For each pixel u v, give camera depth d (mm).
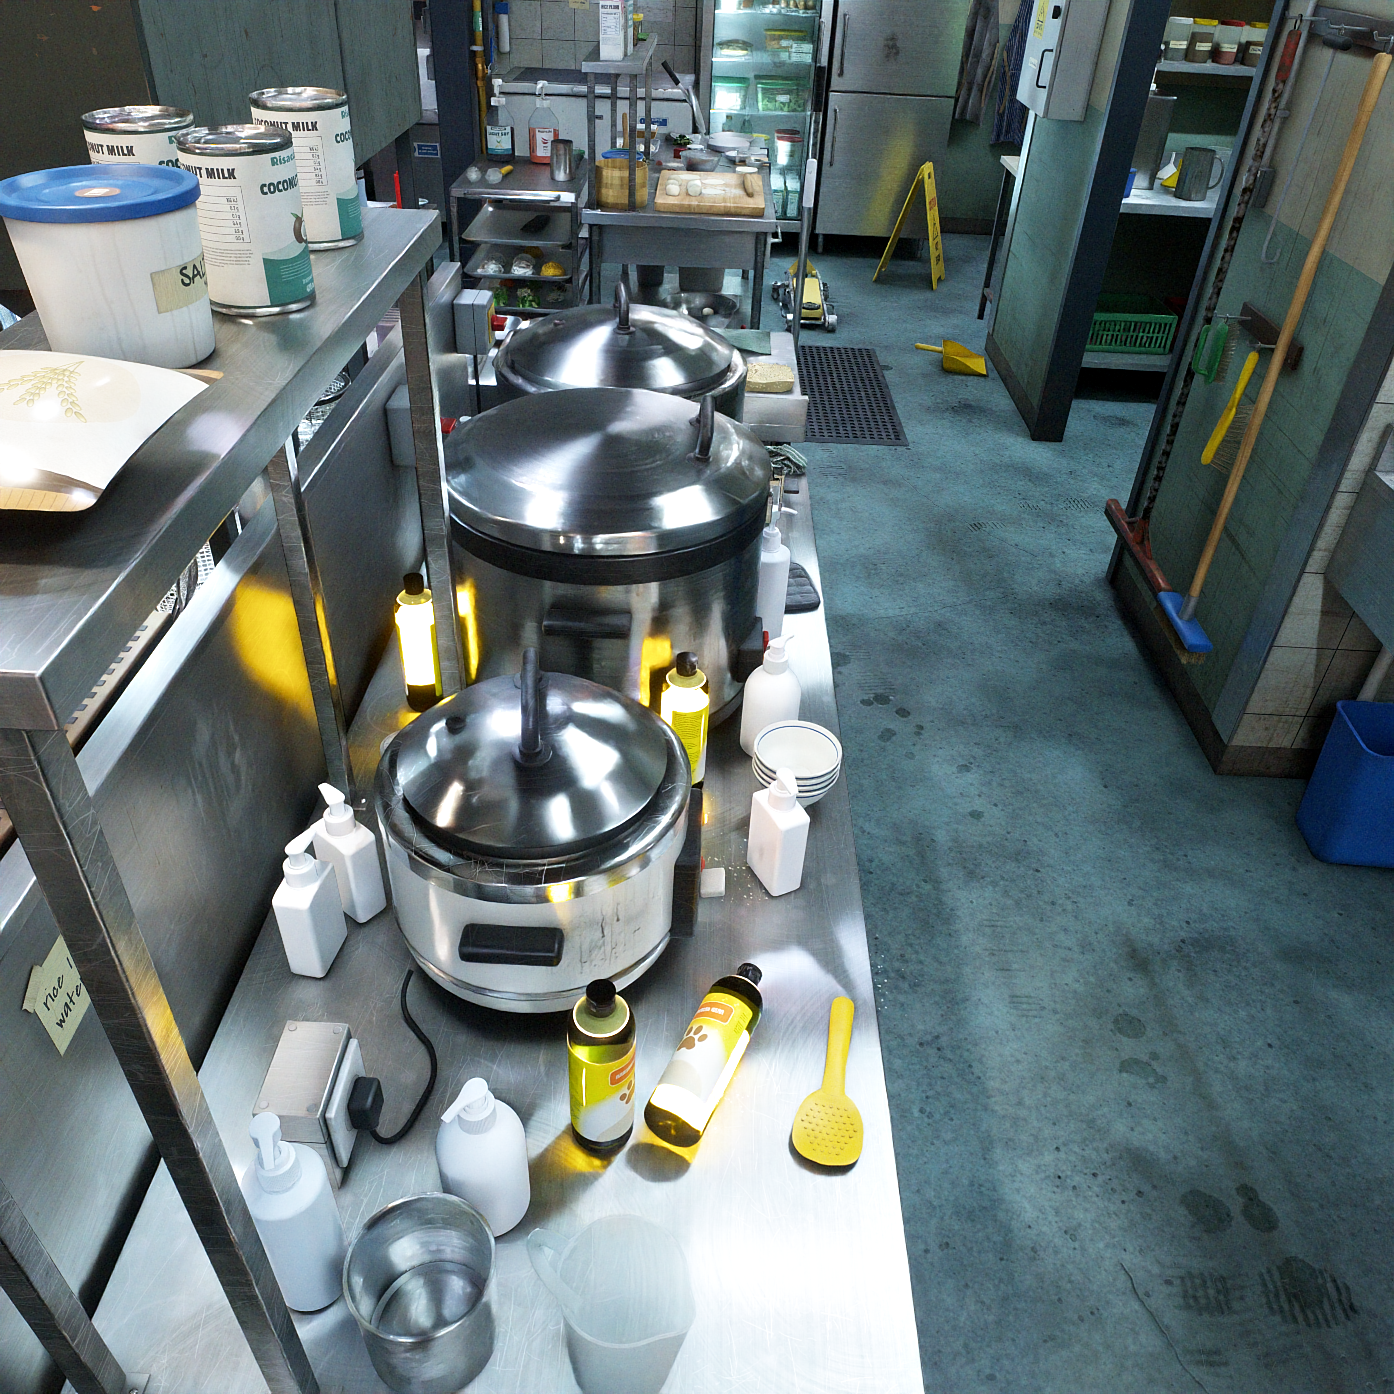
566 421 1503
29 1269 745
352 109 1614
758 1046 1178
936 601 3468
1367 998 2266
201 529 564
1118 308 5158
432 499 1176
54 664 438
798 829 1293
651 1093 1128
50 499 480
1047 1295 1761
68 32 1000
